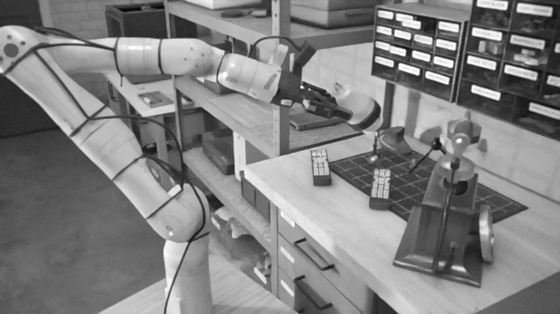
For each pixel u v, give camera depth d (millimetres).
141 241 2521
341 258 998
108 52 869
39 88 832
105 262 2358
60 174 3227
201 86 2047
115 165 869
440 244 836
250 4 1852
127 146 875
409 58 1288
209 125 2487
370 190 1206
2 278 2244
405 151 1398
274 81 919
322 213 1111
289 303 1437
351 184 1237
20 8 3548
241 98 1894
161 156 2357
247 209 1842
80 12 3773
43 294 2145
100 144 857
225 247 2277
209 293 1028
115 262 2358
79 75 3942
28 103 3828
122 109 2967
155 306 1102
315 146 1490
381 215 1103
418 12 1226
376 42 1379
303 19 1506
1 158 3458
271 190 1221
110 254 2417
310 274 1276
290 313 1083
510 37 1030
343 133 1562
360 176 1276
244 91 934
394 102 1588
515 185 1237
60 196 2955
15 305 2080
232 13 1688
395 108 1592
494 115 1104
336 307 1193
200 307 1011
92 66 894
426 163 1350
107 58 871
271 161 1367
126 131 889
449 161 806
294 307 1412
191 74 889
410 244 969
